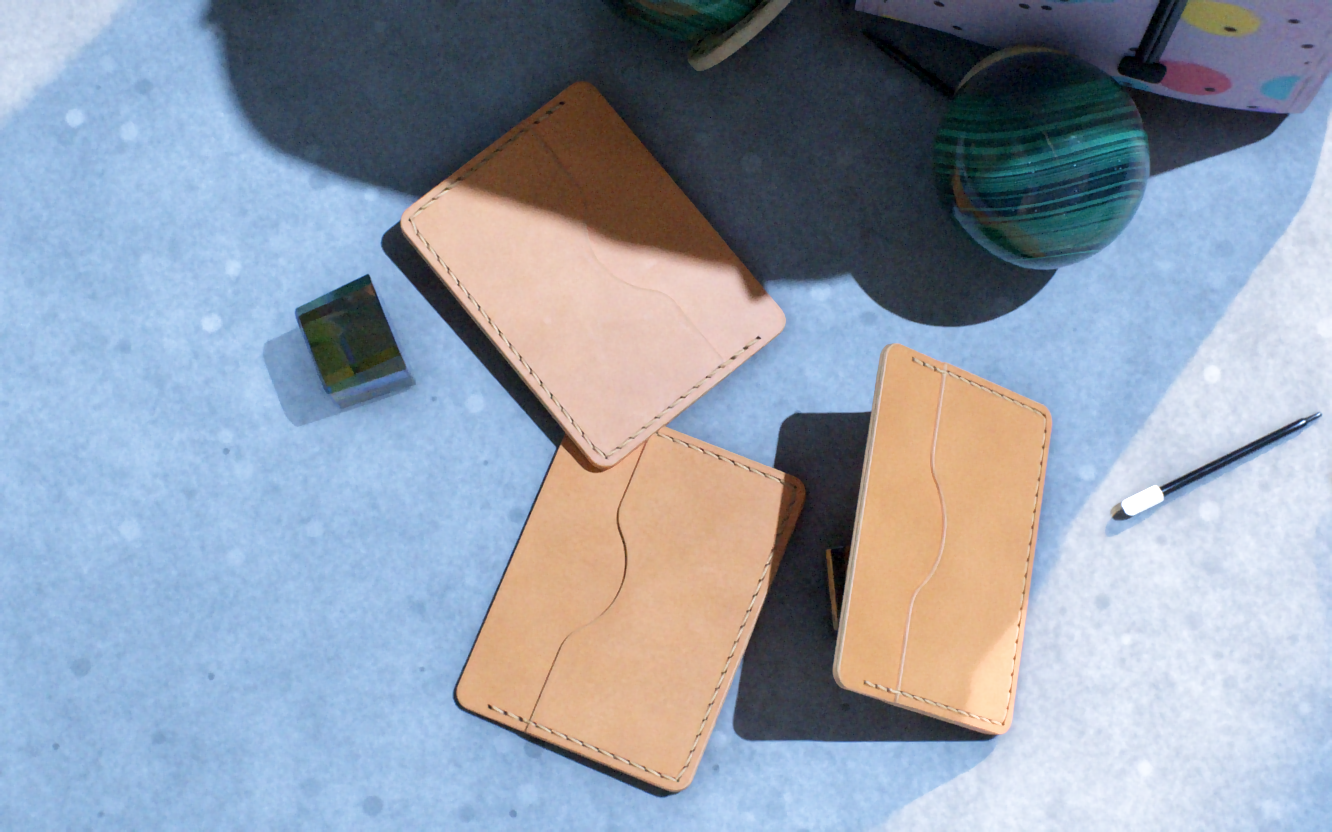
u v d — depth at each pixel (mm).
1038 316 892
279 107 906
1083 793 858
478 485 878
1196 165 904
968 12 865
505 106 907
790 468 880
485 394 885
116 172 901
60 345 888
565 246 884
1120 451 882
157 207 898
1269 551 875
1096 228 839
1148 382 887
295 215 898
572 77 909
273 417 883
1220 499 879
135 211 898
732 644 859
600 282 882
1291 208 901
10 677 864
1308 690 866
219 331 889
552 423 883
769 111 907
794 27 913
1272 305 893
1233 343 890
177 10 913
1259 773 860
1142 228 899
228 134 904
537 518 873
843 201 900
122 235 896
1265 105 884
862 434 883
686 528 869
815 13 914
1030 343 890
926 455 841
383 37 912
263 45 911
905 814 856
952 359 889
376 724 861
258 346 888
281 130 904
